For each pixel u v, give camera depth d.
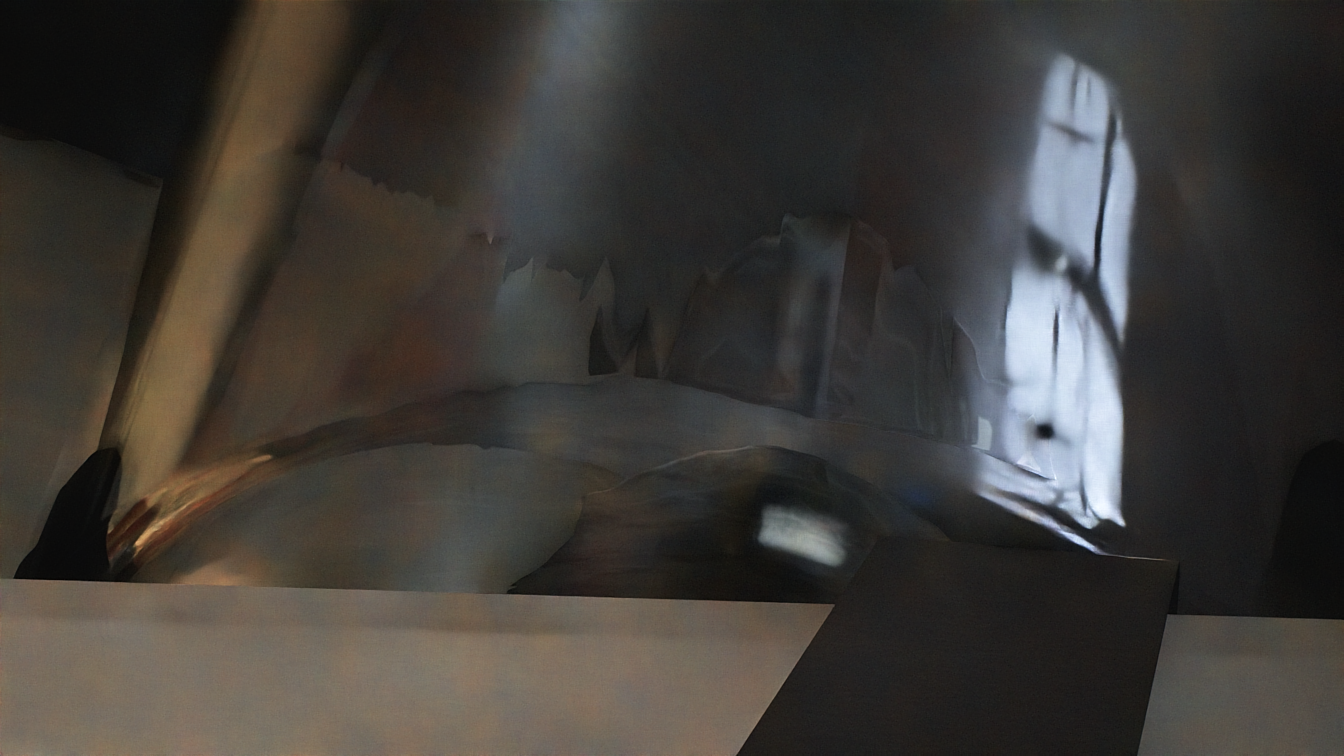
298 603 0.102
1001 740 0.082
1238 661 0.097
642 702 0.095
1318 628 0.101
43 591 0.103
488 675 0.096
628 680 0.096
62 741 0.093
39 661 0.097
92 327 0.242
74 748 0.092
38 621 0.099
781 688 0.086
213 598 0.102
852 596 0.097
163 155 0.292
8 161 0.255
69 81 0.289
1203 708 0.095
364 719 0.094
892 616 0.095
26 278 0.244
